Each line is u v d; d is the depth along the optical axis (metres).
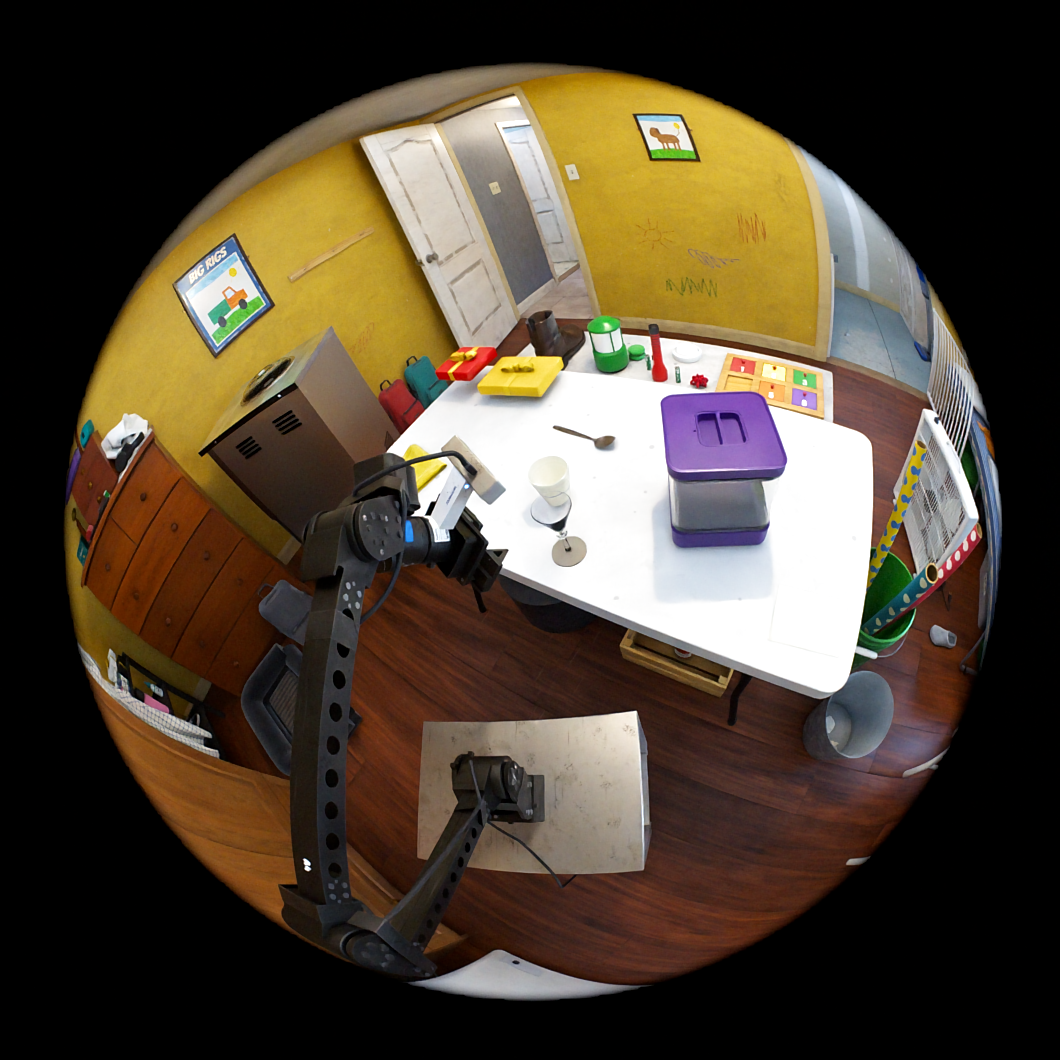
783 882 0.644
